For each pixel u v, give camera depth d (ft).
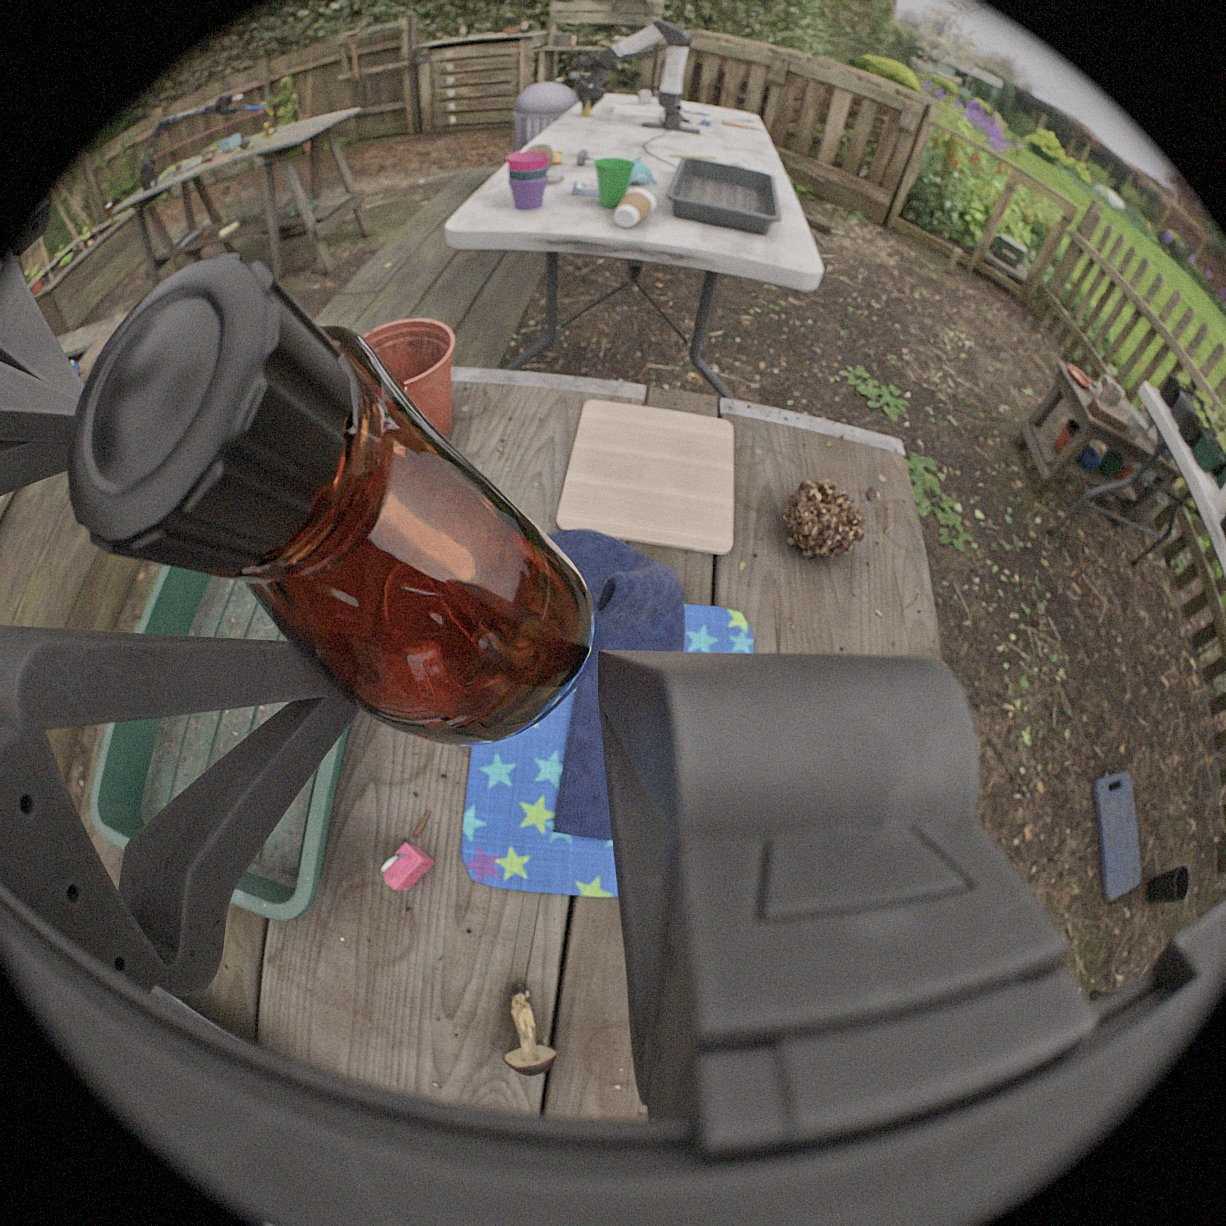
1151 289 4.830
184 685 0.182
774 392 5.837
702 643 1.448
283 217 6.079
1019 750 4.103
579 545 1.524
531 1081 0.930
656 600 1.400
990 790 3.934
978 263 8.574
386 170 9.243
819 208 9.140
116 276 7.216
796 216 3.342
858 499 1.736
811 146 8.600
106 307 6.955
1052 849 3.671
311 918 1.049
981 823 3.795
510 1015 1.005
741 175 3.471
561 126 4.286
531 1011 1.015
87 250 5.829
